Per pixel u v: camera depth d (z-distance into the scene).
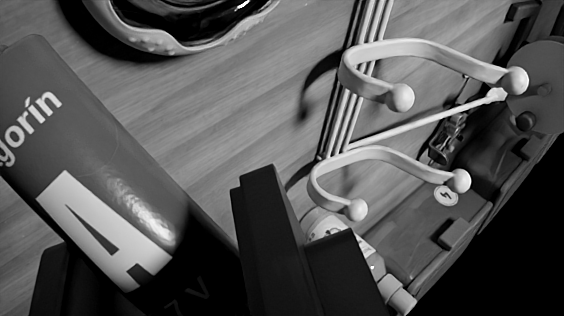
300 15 0.244
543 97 0.518
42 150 0.057
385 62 0.346
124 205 0.062
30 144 0.057
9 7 0.133
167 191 0.067
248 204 0.061
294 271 0.051
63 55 0.160
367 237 0.602
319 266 0.060
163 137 0.225
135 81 0.192
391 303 0.368
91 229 0.061
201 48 0.181
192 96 0.223
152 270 0.063
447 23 0.387
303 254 0.059
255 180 0.065
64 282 0.061
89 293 0.063
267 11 0.194
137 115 0.204
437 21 0.370
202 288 0.066
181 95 0.217
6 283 0.199
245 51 0.231
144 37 0.157
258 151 0.294
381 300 0.054
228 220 0.318
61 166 0.058
